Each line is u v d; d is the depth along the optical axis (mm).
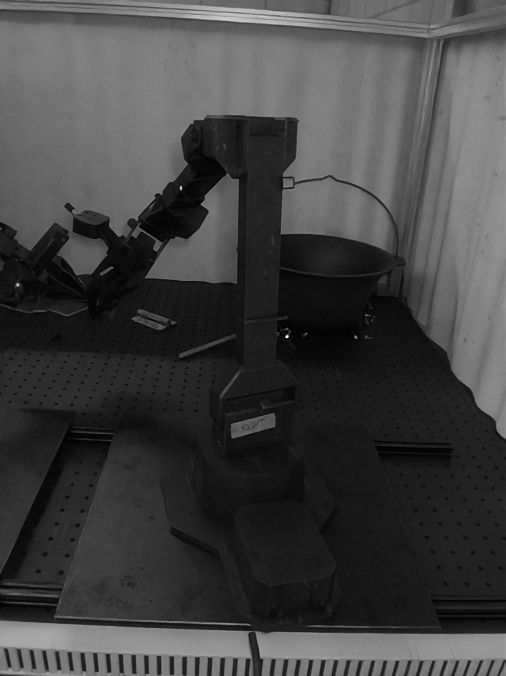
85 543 647
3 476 742
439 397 1066
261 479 651
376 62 1356
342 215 1512
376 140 1433
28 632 570
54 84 1358
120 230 1511
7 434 826
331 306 1231
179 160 1439
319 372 1127
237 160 585
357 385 1089
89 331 1230
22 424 852
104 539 655
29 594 584
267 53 1347
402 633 599
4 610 587
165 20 1308
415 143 1396
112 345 1176
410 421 983
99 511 696
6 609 589
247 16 1282
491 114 1059
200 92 1382
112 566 620
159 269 1557
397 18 2184
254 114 1398
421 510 776
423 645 586
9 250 872
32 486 728
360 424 914
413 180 1433
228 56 1347
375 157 1451
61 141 1412
